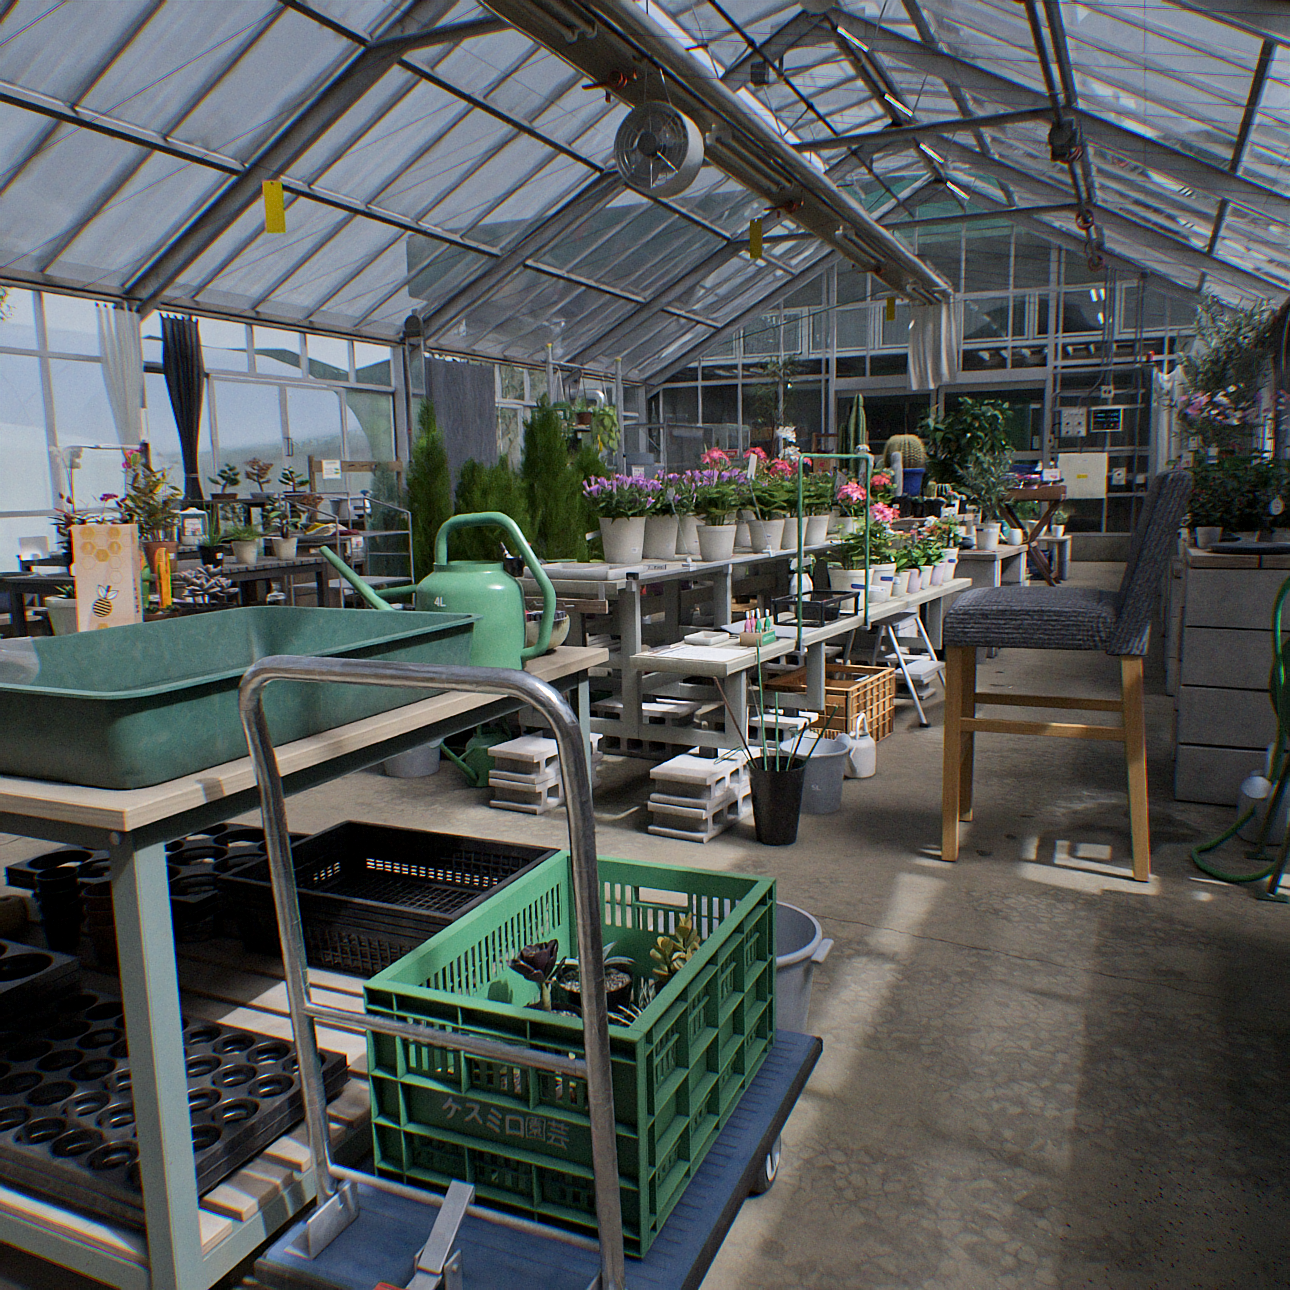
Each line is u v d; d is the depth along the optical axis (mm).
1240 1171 1676
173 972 1203
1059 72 6901
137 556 2081
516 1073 1359
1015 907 2716
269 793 1161
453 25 5958
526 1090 1274
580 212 9057
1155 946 2476
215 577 2133
